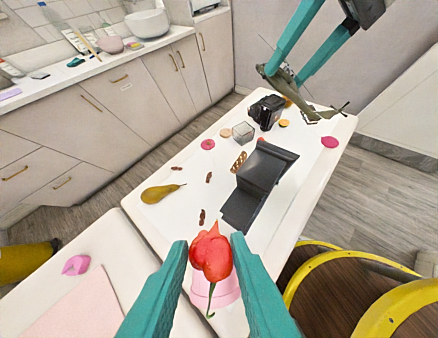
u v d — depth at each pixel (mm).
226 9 1212
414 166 1160
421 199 1029
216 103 1936
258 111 511
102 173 1190
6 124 675
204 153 566
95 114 921
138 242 413
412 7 731
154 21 888
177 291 72
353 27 170
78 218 1181
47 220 1196
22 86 730
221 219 418
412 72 778
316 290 347
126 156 1275
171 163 553
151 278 66
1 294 877
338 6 878
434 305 175
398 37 828
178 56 1124
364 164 1226
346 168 1220
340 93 1235
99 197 1275
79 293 341
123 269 370
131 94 1018
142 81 1025
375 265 328
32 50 809
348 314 320
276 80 219
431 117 873
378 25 839
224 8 1193
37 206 1262
